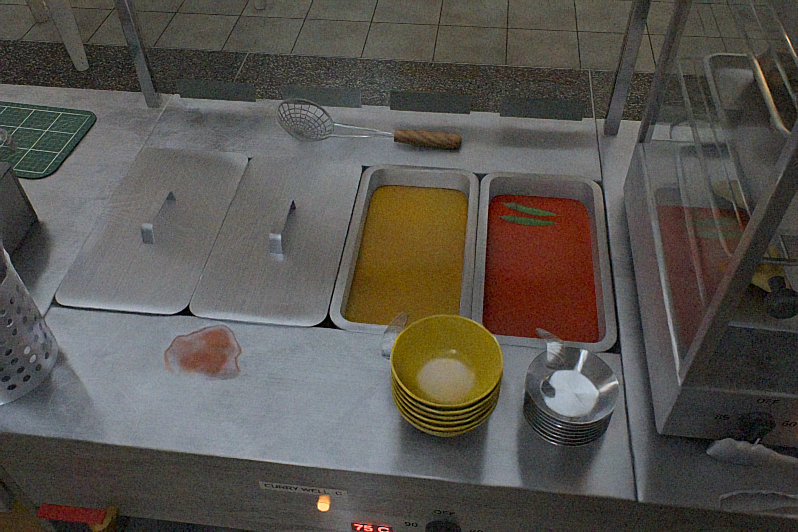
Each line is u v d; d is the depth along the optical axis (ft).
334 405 2.658
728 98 2.599
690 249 2.693
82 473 2.801
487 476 2.455
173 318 2.954
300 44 10.133
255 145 3.736
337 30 10.382
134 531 3.981
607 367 2.487
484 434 2.565
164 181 3.526
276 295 3.009
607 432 2.563
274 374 2.756
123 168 3.625
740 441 2.379
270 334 2.889
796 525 2.370
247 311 2.950
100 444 2.573
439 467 2.481
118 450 2.588
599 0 10.853
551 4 10.796
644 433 2.558
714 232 2.739
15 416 2.650
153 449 2.553
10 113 3.950
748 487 2.414
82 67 9.703
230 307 2.967
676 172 2.998
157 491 2.838
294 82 9.478
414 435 2.567
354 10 10.777
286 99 3.700
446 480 2.453
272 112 3.935
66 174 3.600
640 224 2.971
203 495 2.812
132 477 2.772
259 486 2.692
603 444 2.531
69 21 9.214
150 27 10.527
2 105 4.003
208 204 3.405
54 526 3.268
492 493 2.475
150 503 2.932
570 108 3.709
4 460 2.800
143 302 2.993
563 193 3.544
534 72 9.542
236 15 10.731
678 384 2.300
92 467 2.750
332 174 3.541
